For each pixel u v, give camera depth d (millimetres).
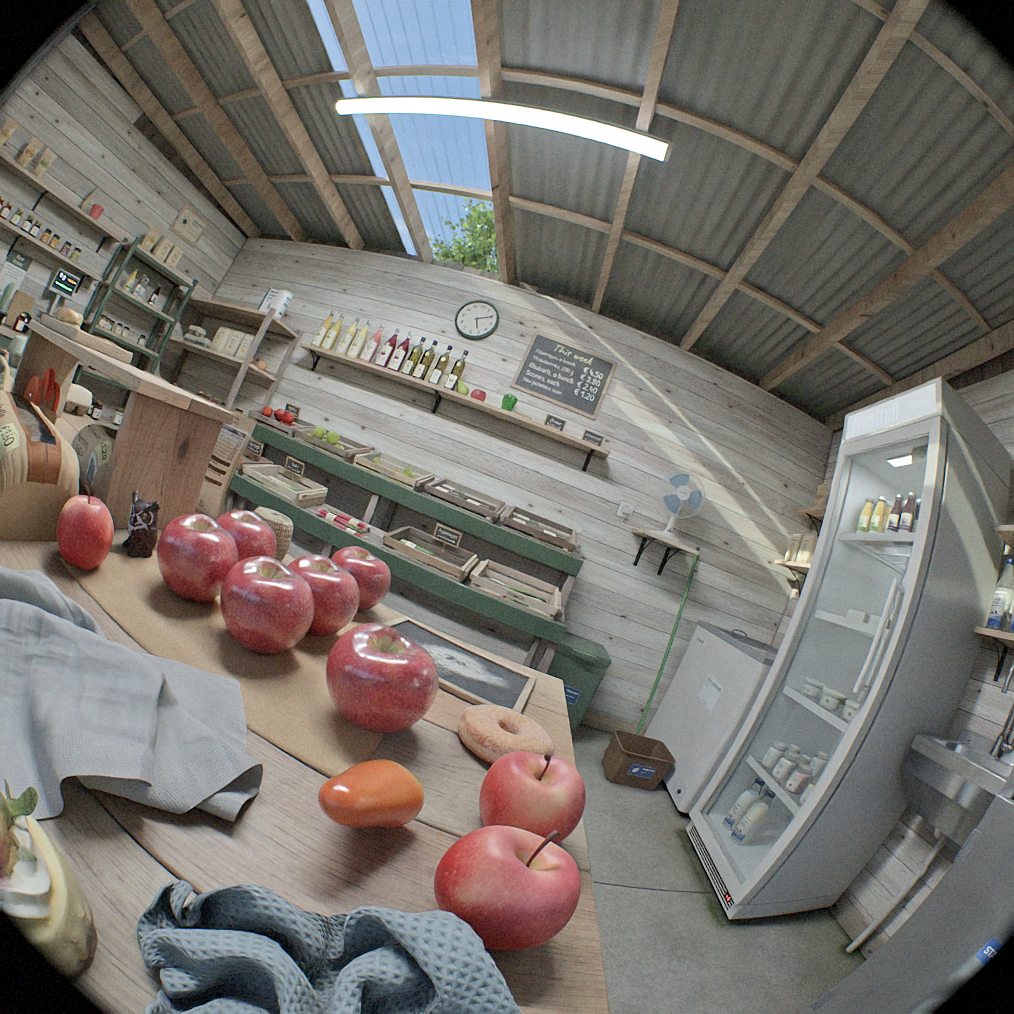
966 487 792
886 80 377
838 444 2278
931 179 593
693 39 660
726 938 666
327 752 244
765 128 889
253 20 642
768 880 758
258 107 1312
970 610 764
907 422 987
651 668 2353
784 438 2396
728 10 476
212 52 767
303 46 893
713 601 2359
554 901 123
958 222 606
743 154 1071
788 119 795
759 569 2355
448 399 2499
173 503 455
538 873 138
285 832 153
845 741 803
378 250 2696
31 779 56
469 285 2553
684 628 2359
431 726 349
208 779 142
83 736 93
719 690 1723
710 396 2436
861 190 877
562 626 1682
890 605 826
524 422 2337
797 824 779
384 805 170
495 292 2541
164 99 1012
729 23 525
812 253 1347
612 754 1793
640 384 2460
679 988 470
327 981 67
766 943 605
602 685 2361
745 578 2357
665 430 2437
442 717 374
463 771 295
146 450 378
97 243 1314
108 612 222
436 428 2500
